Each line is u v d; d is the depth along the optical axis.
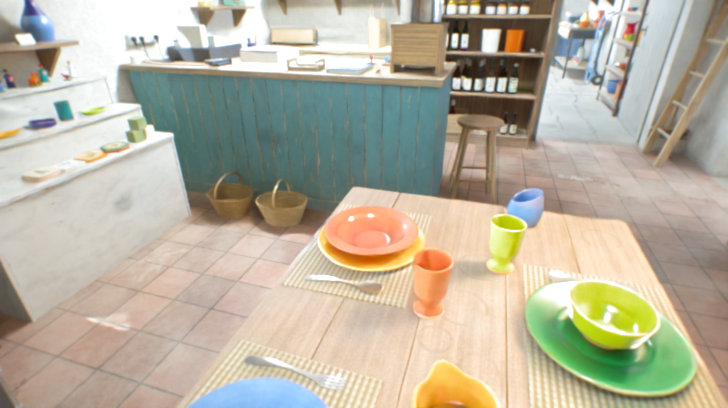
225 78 2.568
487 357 0.714
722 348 1.677
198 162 2.957
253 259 2.271
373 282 0.890
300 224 2.627
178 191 2.609
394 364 0.701
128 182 2.225
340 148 2.540
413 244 1.005
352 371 0.688
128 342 1.719
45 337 1.747
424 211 1.213
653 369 0.667
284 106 2.528
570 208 2.815
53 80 2.277
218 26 3.670
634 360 0.690
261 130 2.661
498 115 4.163
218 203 2.628
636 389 0.621
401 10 2.217
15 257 1.720
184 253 2.329
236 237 2.485
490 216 1.183
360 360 0.710
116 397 1.480
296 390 0.621
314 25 4.343
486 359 0.710
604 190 3.080
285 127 2.595
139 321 1.833
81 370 1.589
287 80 2.442
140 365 1.610
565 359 0.677
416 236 0.971
